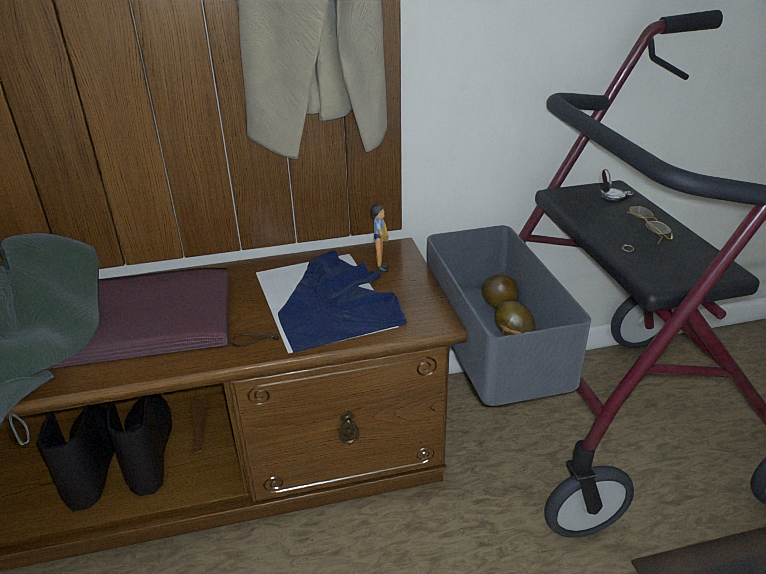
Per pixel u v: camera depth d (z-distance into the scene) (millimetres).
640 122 1502
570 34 1352
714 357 1142
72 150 1227
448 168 1450
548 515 1254
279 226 1410
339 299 1257
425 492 1425
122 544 1320
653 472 1457
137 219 1328
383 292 1259
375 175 1400
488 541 1317
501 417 1615
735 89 1515
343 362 1166
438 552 1298
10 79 1140
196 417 1524
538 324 1322
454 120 1393
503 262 1452
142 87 1198
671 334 1063
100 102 1195
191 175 1306
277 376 1163
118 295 1262
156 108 1223
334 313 1243
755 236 1775
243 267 1400
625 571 1253
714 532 1322
